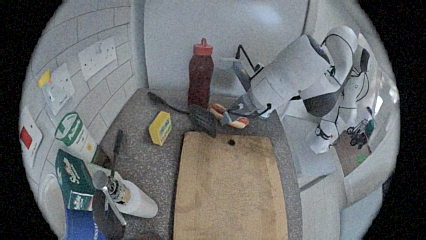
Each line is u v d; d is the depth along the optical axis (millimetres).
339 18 518
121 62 337
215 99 493
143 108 416
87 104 223
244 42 373
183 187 242
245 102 272
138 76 496
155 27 340
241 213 211
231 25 333
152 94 431
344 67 166
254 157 312
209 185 252
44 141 69
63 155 84
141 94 472
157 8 283
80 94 188
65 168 72
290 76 177
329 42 191
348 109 328
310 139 619
